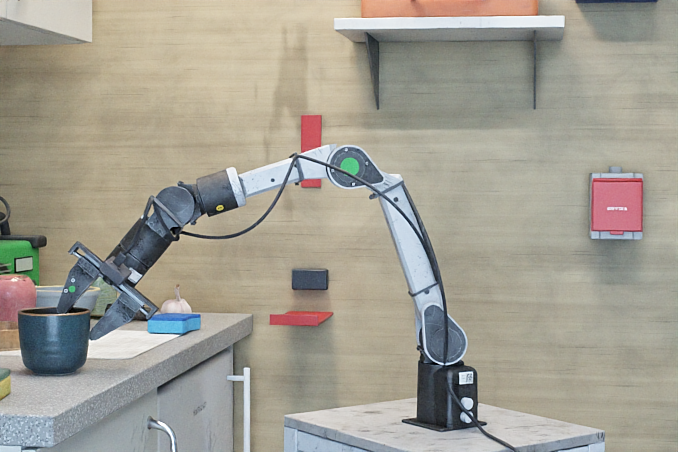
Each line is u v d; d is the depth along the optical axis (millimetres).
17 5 2057
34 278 2392
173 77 2531
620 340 2419
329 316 2454
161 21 2530
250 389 2536
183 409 2136
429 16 2229
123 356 1924
